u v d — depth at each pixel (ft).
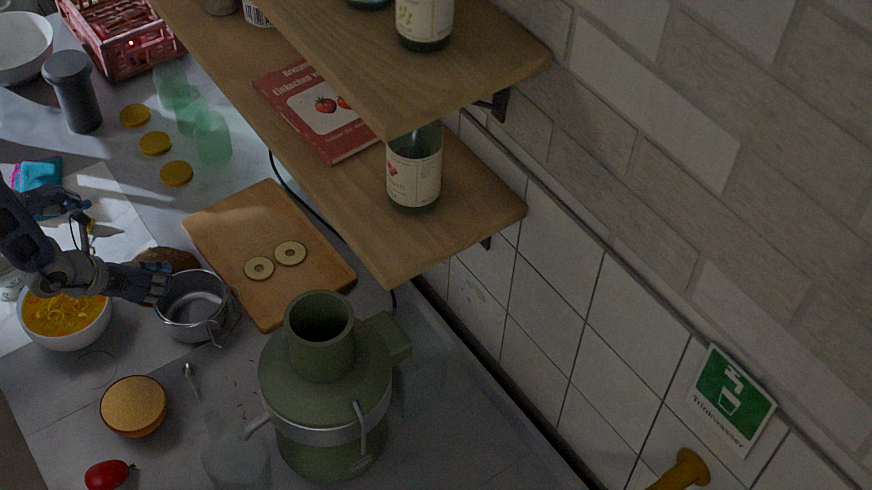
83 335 5.176
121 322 5.519
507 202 4.176
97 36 6.613
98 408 5.145
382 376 4.494
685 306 3.576
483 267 4.836
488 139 4.218
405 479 4.936
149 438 5.039
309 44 3.499
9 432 8.200
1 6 7.512
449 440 5.092
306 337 4.543
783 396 3.312
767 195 2.937
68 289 4.615
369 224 4.069
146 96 6.795
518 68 3.449
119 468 4.779
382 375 4.497
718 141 3.017
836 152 2.643
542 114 3.814
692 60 2.968
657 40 3.064
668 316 3.636
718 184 3.106
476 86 3.375
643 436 4.204
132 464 4.858
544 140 3.886
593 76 3.418
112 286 4.840
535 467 5.003
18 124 6.572
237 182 6.273
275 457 4.993
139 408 4.896
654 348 3.818
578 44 3.410
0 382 5.227
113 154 6.407
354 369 4.444
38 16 6.916
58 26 7.293
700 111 3.027
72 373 5.283
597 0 3.228
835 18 2.457
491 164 4.289
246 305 5.547
